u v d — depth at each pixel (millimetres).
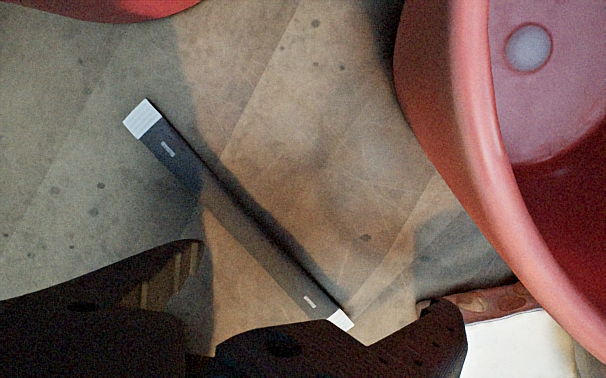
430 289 150
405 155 138
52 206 146
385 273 149
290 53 131
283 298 152
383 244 146
